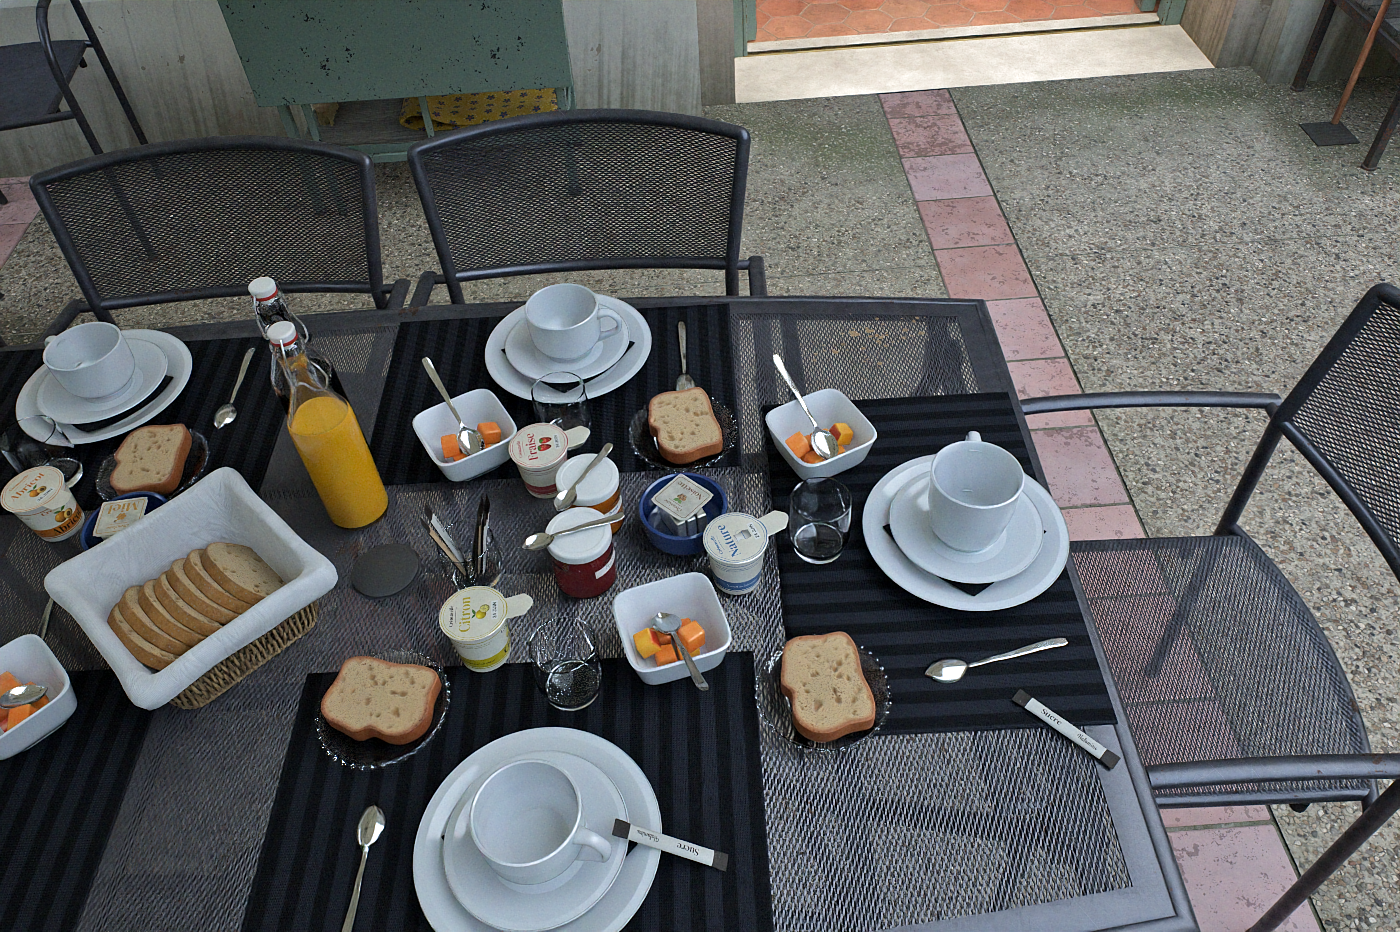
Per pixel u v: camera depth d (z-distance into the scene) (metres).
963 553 1.091
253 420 1.308
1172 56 3.318
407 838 0.931
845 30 3.553
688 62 3.048
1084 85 3.224
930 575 1.087
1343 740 1.285
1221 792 1.244
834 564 1.112
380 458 1.252
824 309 1.402
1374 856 1.604
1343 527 2.031
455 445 1.200
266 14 2.471
